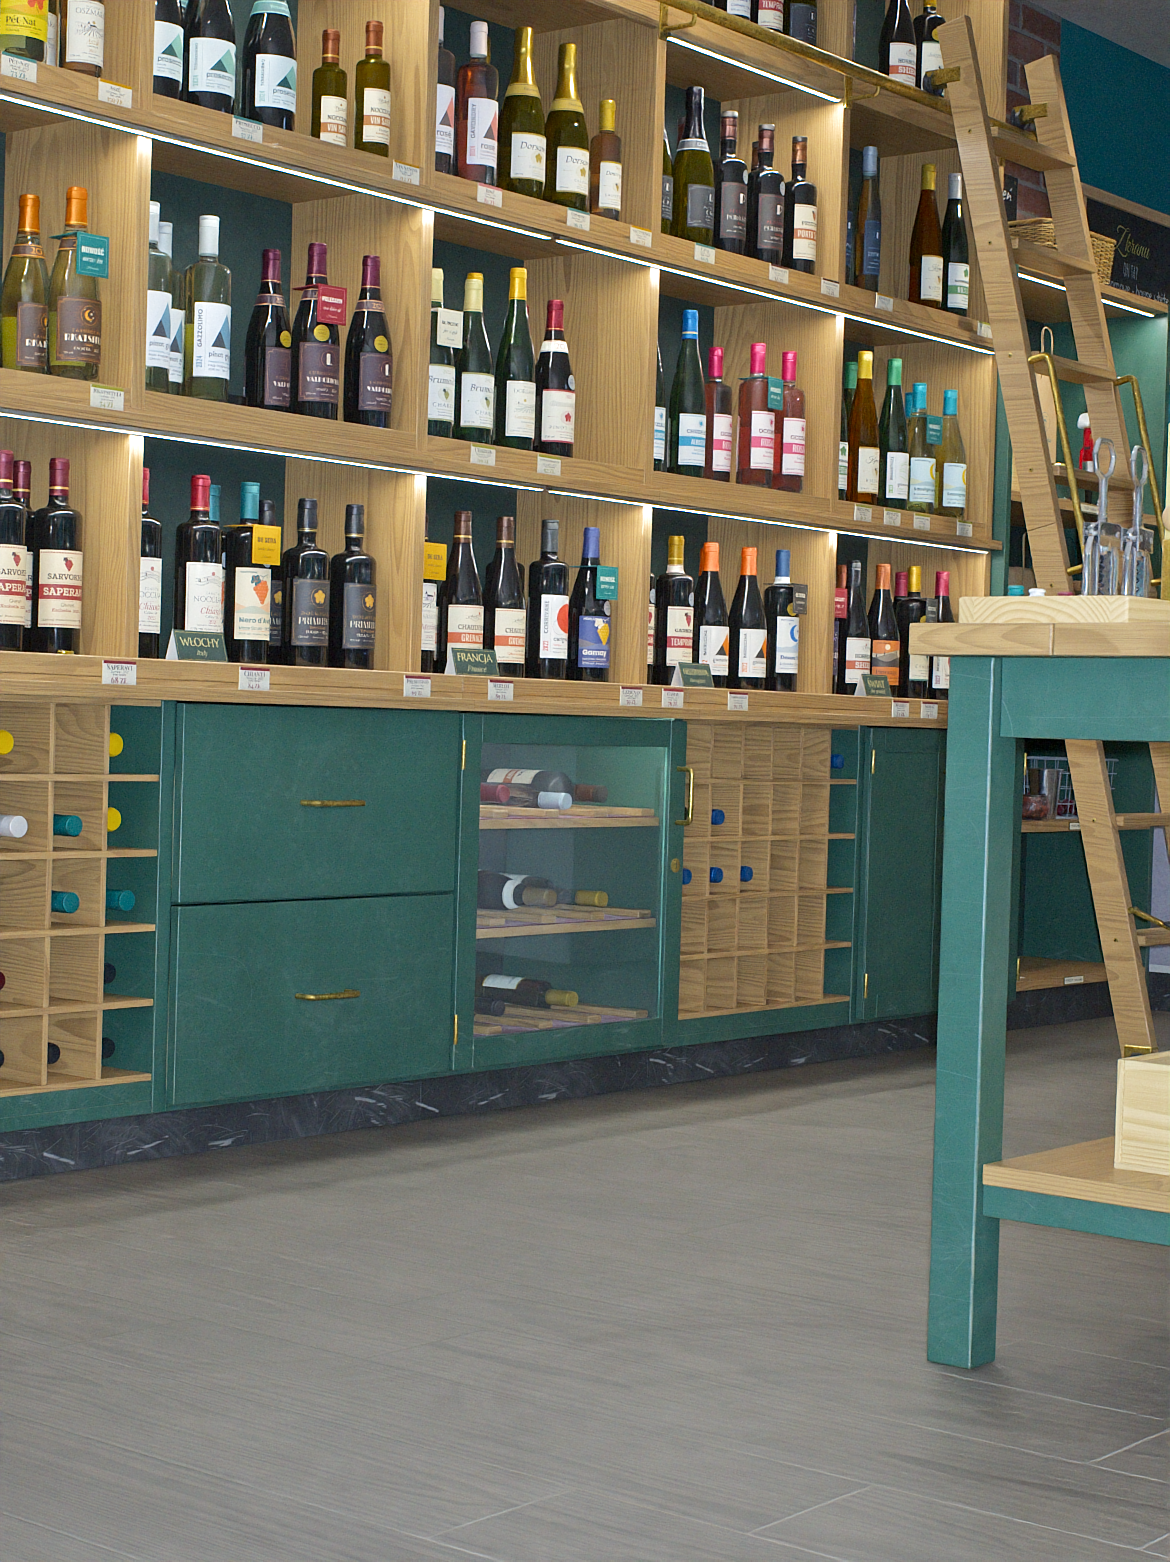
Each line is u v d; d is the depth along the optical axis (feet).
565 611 15.653
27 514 12.908
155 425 12.811
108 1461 7.662
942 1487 7.650
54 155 13.176
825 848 17.232
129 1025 12.796
